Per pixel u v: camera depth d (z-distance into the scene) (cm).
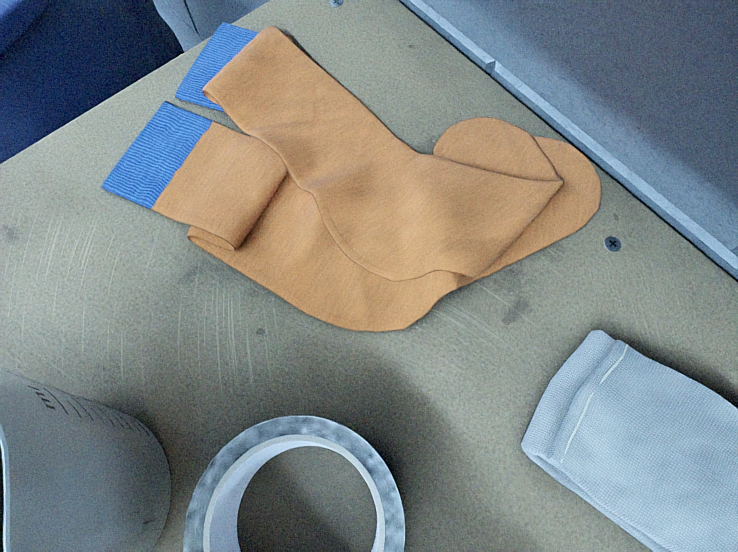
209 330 31.8
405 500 28.3
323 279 32.6
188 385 30.6
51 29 47.0
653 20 27.3
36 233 34.3
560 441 26.8
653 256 33.4
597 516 27.9
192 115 37.3
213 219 32.8
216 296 32.6
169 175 35.5
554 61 34.4
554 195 34.8
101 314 32.3
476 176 33.8
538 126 37.1
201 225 32.8
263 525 27.9
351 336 31.6
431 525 27.8
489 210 33.2
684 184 32.5
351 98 37.8
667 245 33.6
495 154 35.7
